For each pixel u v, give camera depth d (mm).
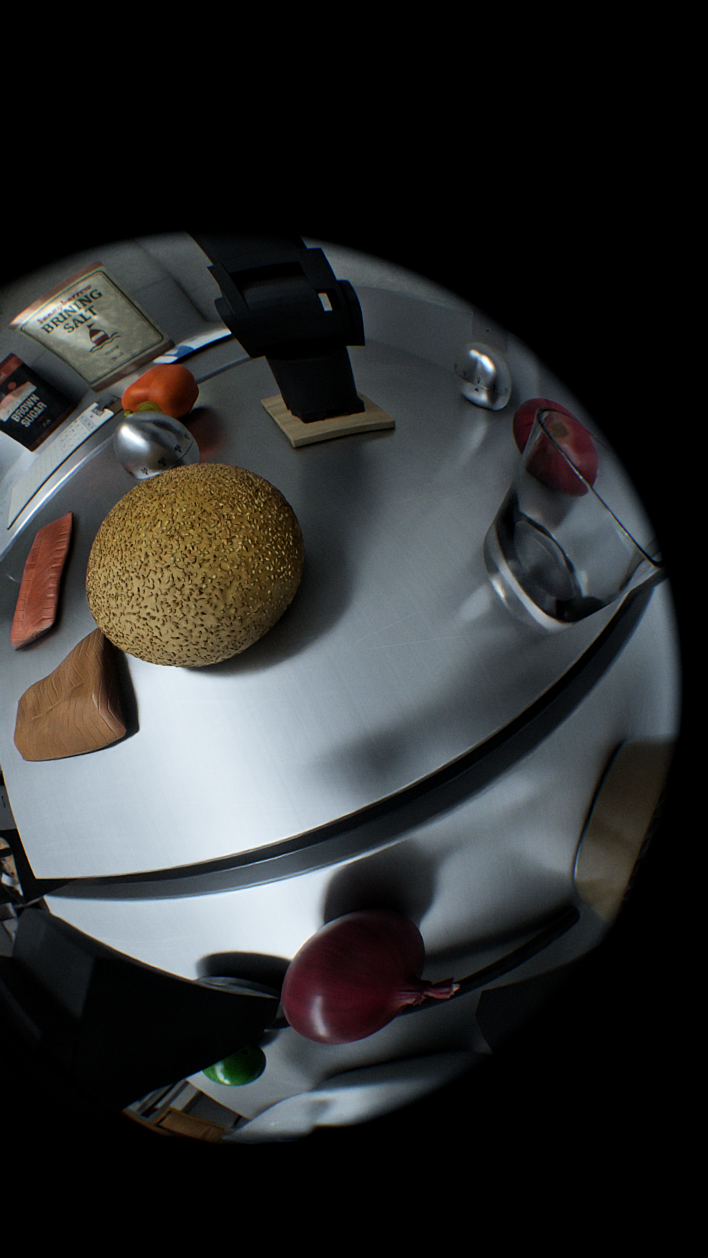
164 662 138
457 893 88
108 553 116
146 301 208
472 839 93
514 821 82
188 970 144
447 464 111
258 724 150
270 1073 84
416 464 121
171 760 169
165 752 171
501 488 92
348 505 141
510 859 77
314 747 136
